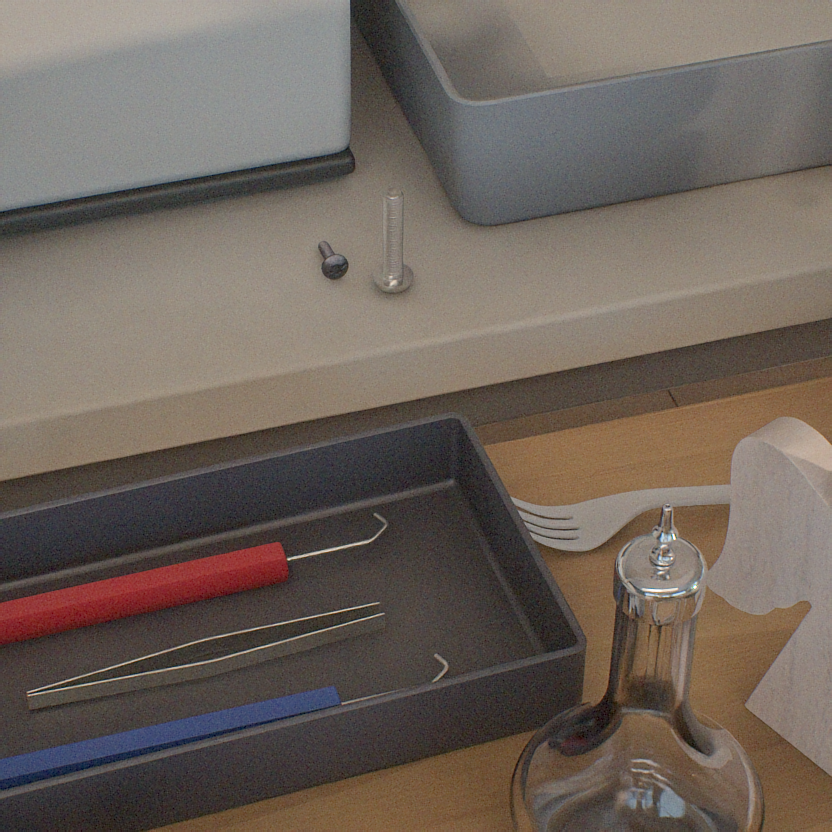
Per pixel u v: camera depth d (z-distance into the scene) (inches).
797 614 32.75
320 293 37.78
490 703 30.51
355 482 33.87
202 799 29.91
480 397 39.12
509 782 30.60
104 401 35.94
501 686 30.36
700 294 37.93
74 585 32.97
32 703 31.20
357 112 41.38
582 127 37.77
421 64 38.34
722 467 34.88
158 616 32.55
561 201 38.86
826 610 29.20
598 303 37.61
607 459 35.00
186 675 31.58
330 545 33.54
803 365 89.44
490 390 39.08
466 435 33.47
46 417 35.74
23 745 30.89
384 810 30.27
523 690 30.55
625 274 38.14
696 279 38.05
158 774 29.34
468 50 42.50
